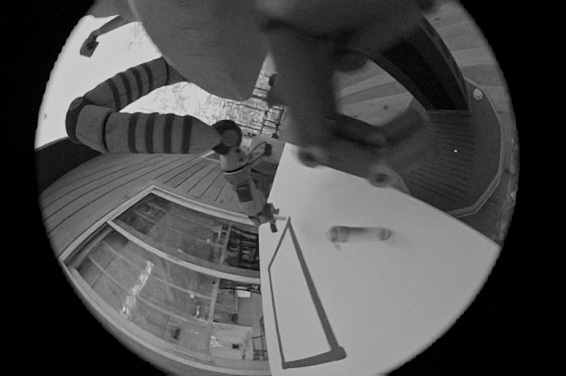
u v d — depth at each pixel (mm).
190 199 1446
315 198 403
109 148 142
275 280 464
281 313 306
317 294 225
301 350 131
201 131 240
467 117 195
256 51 249
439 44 121
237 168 309
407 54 221
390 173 52
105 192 768
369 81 1231
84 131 95
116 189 920
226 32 94
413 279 78
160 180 1552
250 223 1439
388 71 346
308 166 75
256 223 364
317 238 323
